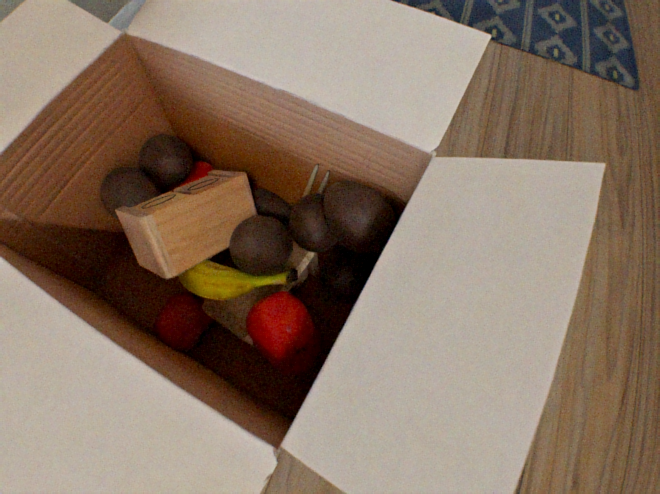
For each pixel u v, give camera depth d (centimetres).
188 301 39.4
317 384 20.6
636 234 49.0
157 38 31.8
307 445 18.8
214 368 41.7
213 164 48.4
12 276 22.9
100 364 20.8
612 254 47.7
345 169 34.3
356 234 32.0
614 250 48.0
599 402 40.3
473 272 20.0
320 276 45.9
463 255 20.9
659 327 43.7
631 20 69.7
